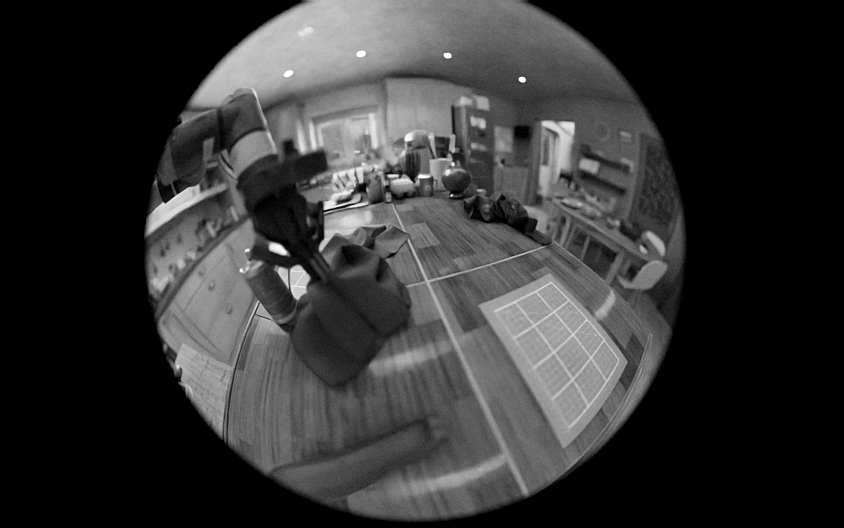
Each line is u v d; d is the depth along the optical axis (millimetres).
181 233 456
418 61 1209
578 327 150
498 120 2508
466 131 1990
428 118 2061
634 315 105
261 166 110
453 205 606
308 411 102
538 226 2336
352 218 581
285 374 136
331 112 1874
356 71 1256
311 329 164
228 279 867
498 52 784
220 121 52
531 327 177
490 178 2480
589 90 627
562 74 677
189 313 320
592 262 1409
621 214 1091
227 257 895
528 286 240
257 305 236
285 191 132
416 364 165
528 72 1004
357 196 805
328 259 358
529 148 2590
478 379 140
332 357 161
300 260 172
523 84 1407
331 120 1975
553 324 170
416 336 198
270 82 703
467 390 131
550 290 222
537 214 2777
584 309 170
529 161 2721
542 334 164
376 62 1132
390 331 197
